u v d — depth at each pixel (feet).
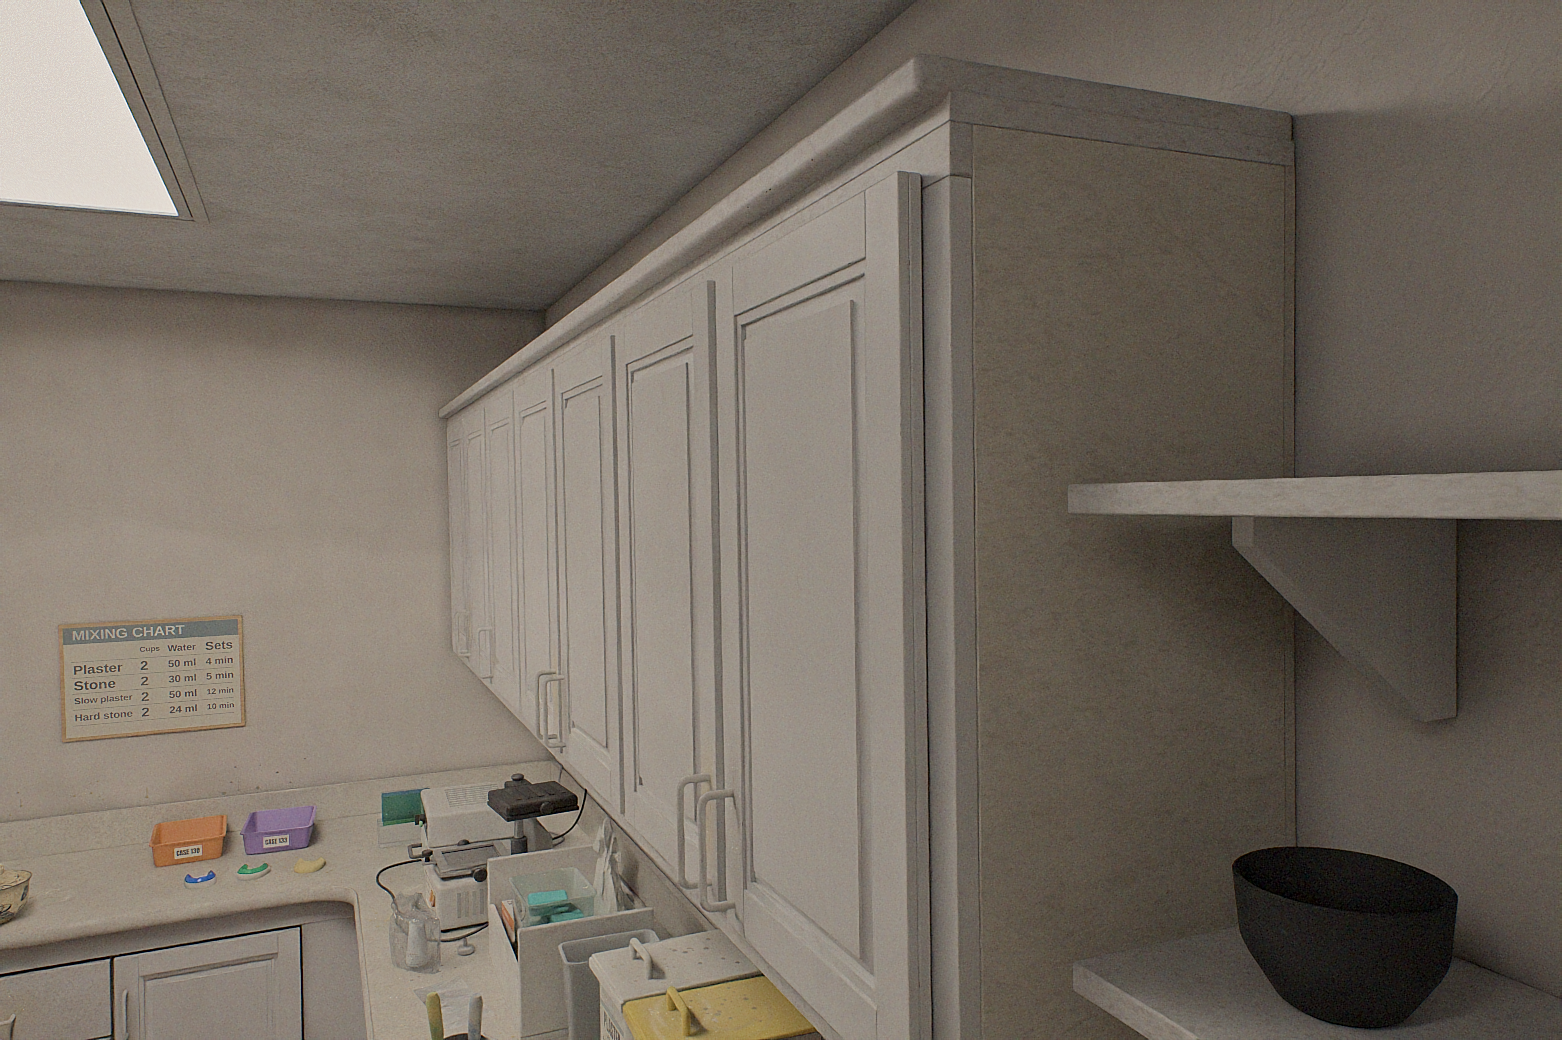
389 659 10.879
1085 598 2.520
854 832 2.709
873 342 2.543
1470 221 2.349
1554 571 2.211
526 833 8.301
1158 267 2.581
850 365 2.658
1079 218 2.488
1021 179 2.423
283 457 10.461
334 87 5.222
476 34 4.649
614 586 4.807
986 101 2.382
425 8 4.404
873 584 2.576
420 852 9.579
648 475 4.281
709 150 6.217
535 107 5.507
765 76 5.146
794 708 3.029
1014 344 2.426
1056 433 2.477
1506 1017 2.143
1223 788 2.698
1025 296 2.435
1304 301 2.734
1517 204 2.260
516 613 7.168
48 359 9.712
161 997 8.432
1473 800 2.377
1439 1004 2.196
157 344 10.033
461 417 10.003
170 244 8.303
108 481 9.908
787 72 5.103
